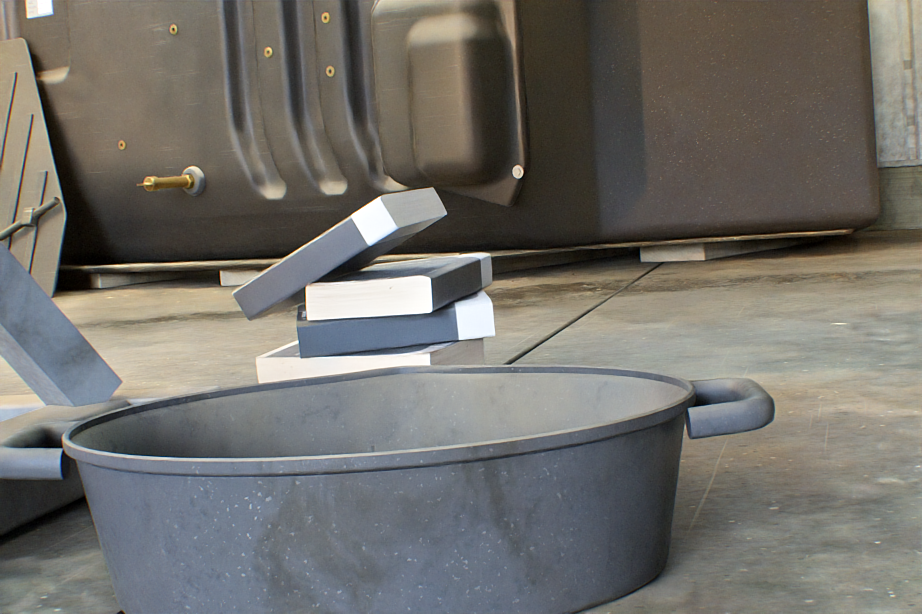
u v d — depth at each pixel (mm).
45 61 3928
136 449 1006
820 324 2084
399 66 3198
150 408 1029
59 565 1040
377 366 1540
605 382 1037
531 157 3257
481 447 794
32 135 3828
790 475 1160
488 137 3104
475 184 3197
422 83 3133
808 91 3256
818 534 981
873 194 3255
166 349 2355
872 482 1116
